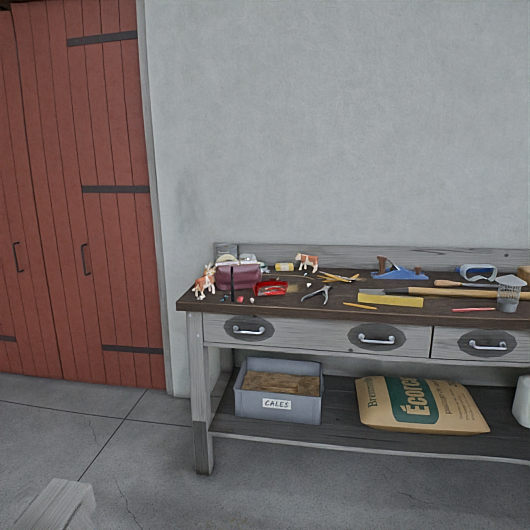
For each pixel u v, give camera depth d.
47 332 2.503
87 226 2.256
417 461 1.842
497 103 1.692
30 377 2.627
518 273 1.738
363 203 1.908
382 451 1.601
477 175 1.785
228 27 1.816
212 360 2.291
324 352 1.534
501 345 1.398
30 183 2.252
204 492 1.700
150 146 2.037
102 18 1.942
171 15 1.846
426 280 1.775
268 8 1.764
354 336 1.495
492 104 1.697
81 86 2.052
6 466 1.828
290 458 1.893
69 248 2.314
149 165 2.064
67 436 2.054
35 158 2.206
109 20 1.939
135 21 1.918
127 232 2.220
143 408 2.295
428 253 1.894
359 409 1.775
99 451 1.948
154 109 1.976
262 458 1.897
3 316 2.539
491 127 1.722
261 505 1.629
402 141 1.807
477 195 1.806
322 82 1.805
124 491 1.701
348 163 1.873
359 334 1.489
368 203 1.904
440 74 1.707
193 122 1.957
